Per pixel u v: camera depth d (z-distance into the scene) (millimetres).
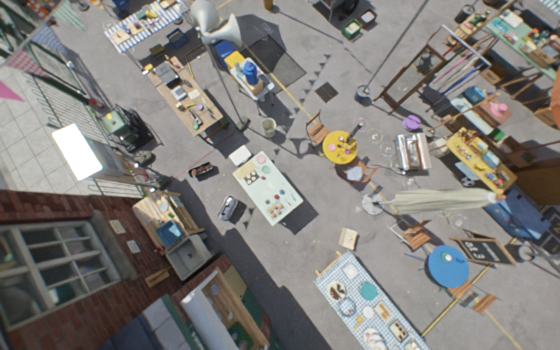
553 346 3514
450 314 3637
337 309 3021
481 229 3948
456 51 4836
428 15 5074
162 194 3399
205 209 4088
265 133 4218
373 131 4415
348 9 4846
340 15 4981
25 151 4397
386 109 4526
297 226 3997
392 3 5168
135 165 4273
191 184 4202
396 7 5139
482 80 4659
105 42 4999
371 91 4628
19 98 1619
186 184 4203
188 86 3852
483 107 3634
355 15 5098
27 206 2006
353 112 4519
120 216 3026
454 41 4734
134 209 3334
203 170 4084
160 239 3227
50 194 2303
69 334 1628
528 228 3505
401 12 5103
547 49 3729
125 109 4594
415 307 3667
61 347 1540
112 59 4889
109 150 3253
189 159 4321
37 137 4466
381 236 3939
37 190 4206
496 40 4509
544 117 4346
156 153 4358
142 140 4299
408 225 3977
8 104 4649
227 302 2896
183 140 4416
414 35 4948
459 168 3836
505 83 4636
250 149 4355
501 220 3833
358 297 3053
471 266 3806
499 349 3513
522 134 4364
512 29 4052
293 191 3391
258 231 3984
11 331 1382
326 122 4473
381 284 3755
